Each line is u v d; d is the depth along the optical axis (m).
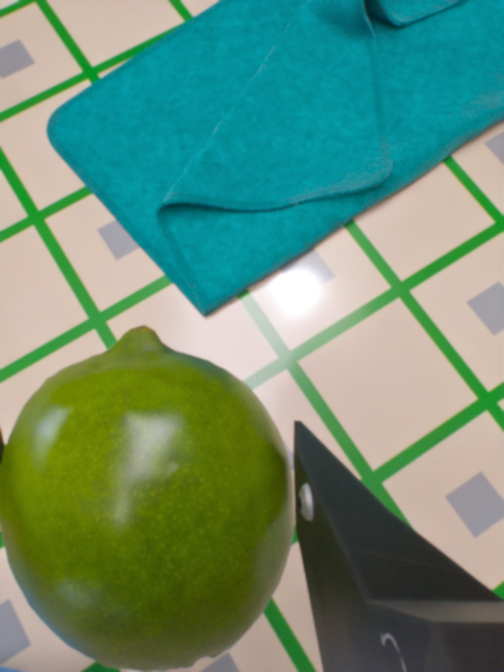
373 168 0.301
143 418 0.106
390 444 0.274
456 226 0.309
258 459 0.113
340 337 0.290
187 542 0.102
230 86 0.335
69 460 0.104
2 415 0.278
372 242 0.306
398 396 0.281
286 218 0.298
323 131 0.320
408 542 0.079
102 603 0.101
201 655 0.115
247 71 0.338
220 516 0.104
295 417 0.278
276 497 0.115
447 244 0.306
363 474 0.269
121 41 0.348
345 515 0.086
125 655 0.108
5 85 0.338
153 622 0.103
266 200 0.306
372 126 0.321
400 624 0.056
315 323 0.292
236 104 0.317
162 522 0.101
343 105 0.325
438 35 0.343
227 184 0.305
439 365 0.286
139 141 0.323
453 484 0.268
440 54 0.339
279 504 0.116
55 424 0.108
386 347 0.288
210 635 0.111
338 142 0.318
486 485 0.268
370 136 0.318
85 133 0.325
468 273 0.301
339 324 0.292
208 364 0.124
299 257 0.304
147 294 0.297
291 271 0.301
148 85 0.335
